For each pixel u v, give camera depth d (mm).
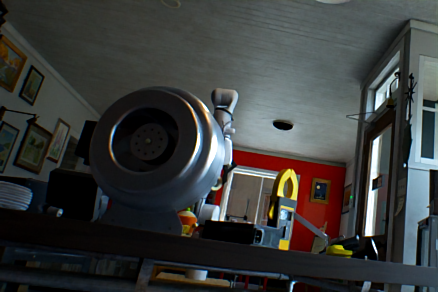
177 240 677
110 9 3812
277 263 751
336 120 6099
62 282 624
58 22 4164
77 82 5837
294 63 4466
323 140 7194
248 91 5400
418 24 3427
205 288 731
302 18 3607
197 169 952
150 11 3767
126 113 954
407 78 3272
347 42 3913
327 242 7173
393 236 2892
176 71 5041
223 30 3959
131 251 638
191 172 948
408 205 2794
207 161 965
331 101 5402
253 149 8368
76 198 1077
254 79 4998
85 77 5609
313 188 8362
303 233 8039
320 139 7159
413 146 3053
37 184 1133
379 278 849
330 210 8315
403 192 2869
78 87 6047
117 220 965
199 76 5108
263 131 7092
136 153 947
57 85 5634
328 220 8237
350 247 1199
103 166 903
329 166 8628
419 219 2777
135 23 4012
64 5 3827
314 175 8489
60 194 1069
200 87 5454
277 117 6284
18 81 4689
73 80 5778
